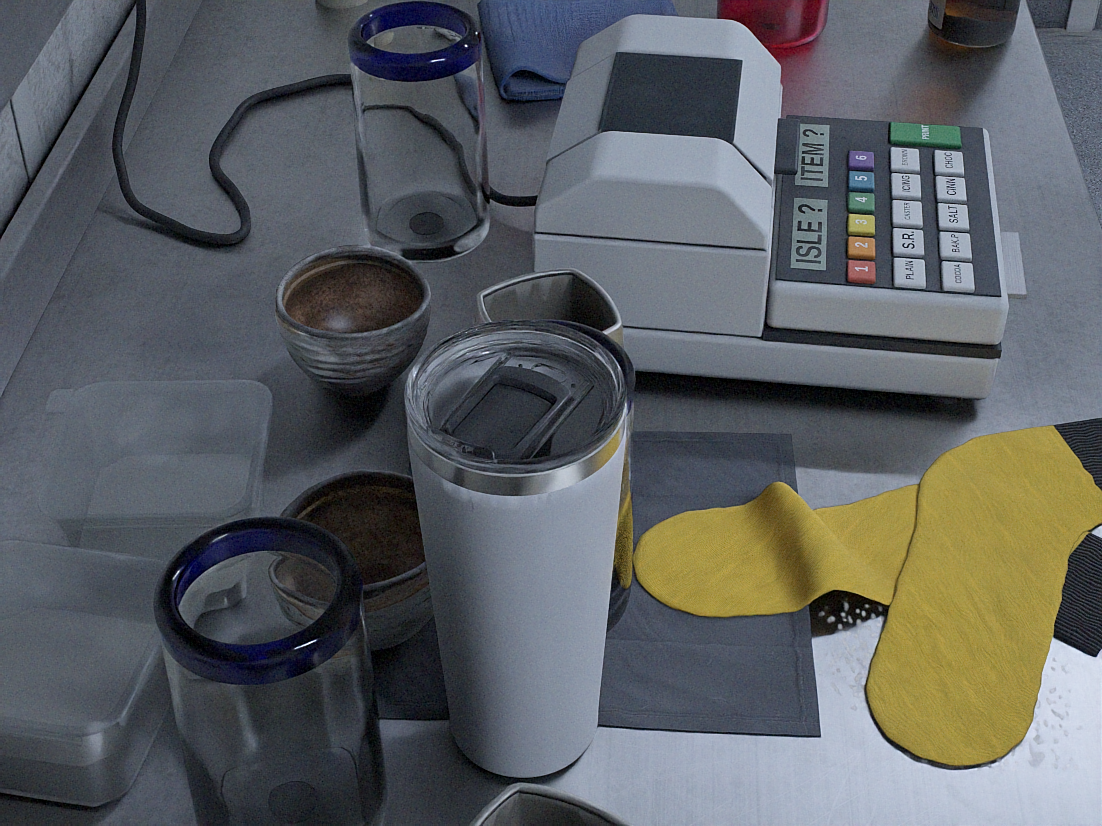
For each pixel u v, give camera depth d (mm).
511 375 688
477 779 788
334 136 1241
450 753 800
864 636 857
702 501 933
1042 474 947
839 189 1035
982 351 967
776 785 785
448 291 1090
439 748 802
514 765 778
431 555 705
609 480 673
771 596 874
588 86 1032
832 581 859
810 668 839
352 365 961
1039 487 940
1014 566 888
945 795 780
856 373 989
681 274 962
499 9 1355
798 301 963
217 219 1156
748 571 888
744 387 1013
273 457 964
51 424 987
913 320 960
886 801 778
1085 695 826
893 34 1363
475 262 1115
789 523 895
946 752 796
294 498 938
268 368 1028
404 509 862
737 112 989
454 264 1113
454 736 798
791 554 885
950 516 919
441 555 695
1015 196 1176
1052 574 884
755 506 921
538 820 661
